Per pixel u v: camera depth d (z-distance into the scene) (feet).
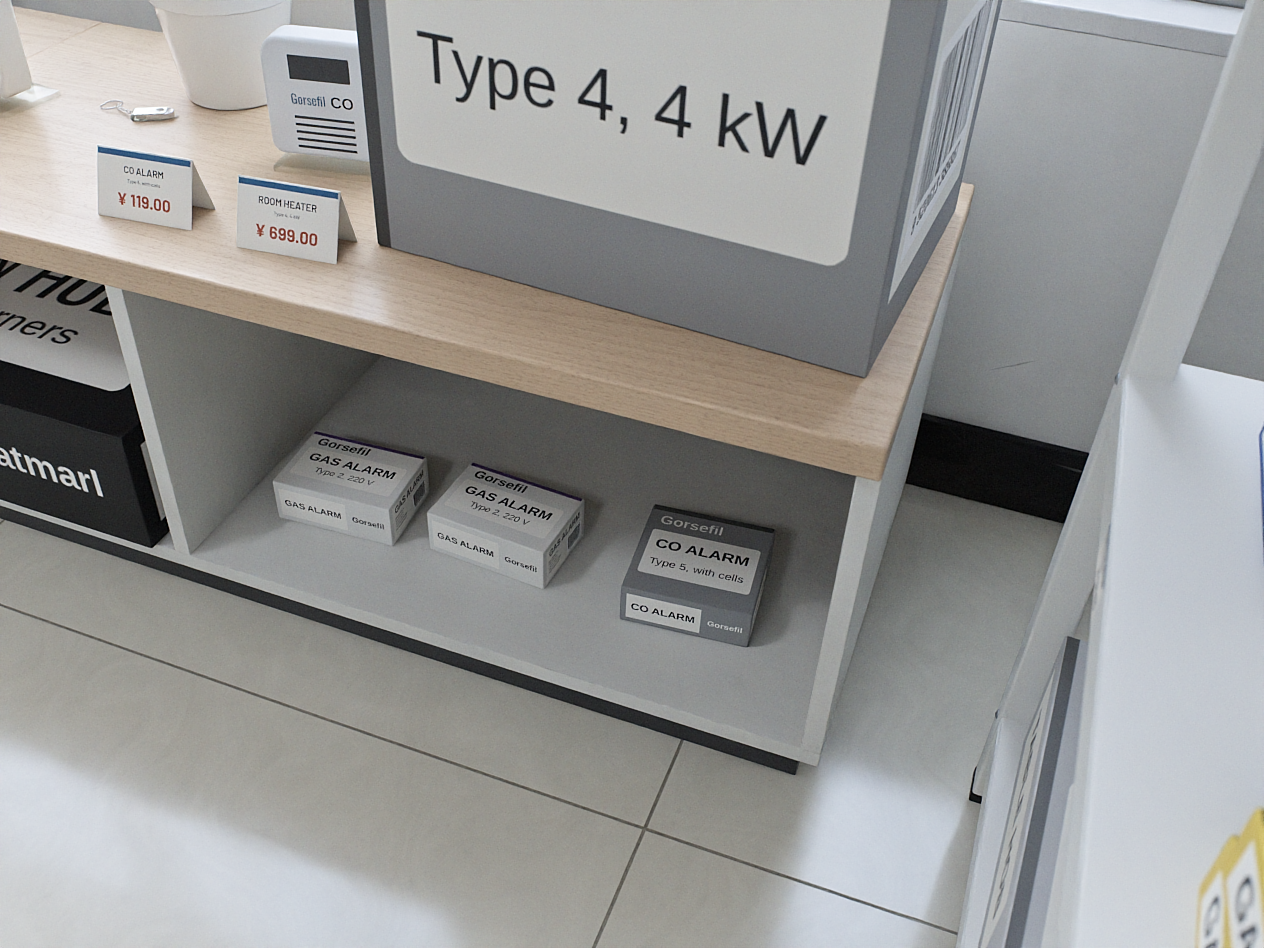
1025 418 4.450
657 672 3.631
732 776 3.658
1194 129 3.652
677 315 3.014
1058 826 2.594
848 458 2.735
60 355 3.988
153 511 3.904
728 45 2.555
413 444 4.431
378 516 3.935
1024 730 3.336
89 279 3.277
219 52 3.791
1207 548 2.199
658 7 2.572
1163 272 2.473
